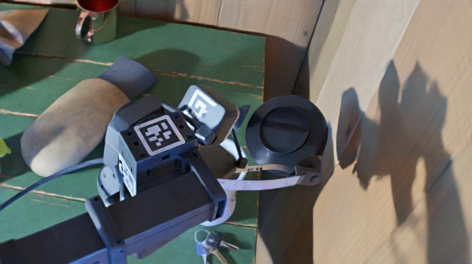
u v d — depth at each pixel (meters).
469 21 0.420
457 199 0.406
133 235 0.361
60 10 1.067
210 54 1.044
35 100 0.911
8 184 0.799
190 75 1.002
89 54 0.999
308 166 0.654
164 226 0.375
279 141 0.692
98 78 0.922
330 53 0.934
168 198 0.383
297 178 0.631
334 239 0.742
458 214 0.399
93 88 0.892
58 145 0.810
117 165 0.433
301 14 1.071
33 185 0.468
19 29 0.943
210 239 0.794
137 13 1.102
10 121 0.875
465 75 0.421
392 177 0.564
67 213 0.787
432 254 0.433
